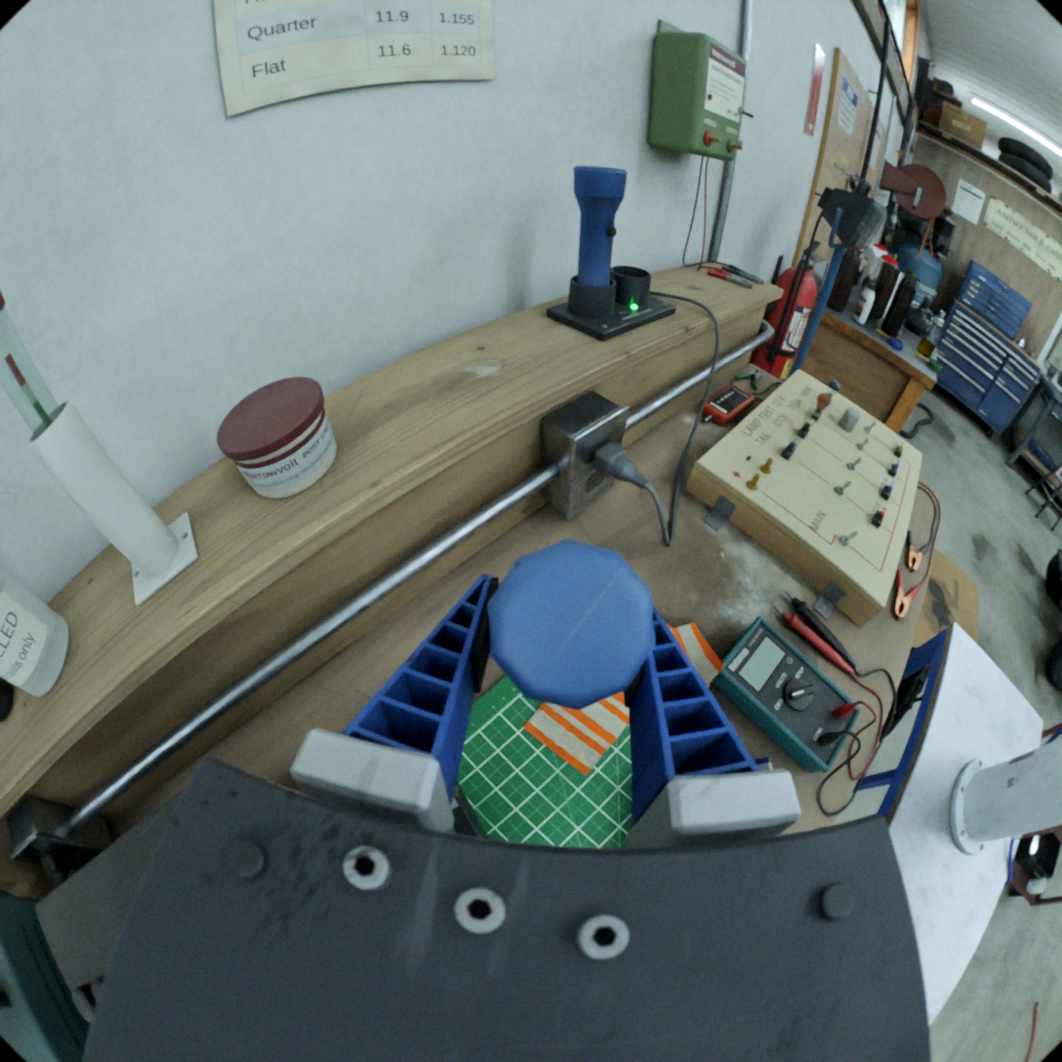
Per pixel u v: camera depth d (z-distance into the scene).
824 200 0.581
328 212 0.265
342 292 0.330
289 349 0.329
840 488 0.461
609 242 0.363
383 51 0.169
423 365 0.386
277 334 0.310
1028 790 0.141
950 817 0.226
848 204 0.520
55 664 0.168
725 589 0.442
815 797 0.293
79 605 0.214
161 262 0.189
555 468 0.429
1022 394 1.733
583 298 0.410
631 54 0.280
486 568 0.462
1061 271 0.925
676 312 0.476
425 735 0.082
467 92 0.246
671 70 0.293
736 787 0.060
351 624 0.387
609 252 0.373
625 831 0.293
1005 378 1.831
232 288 0.251
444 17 0.164
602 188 0.305
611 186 0.304
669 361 0.515
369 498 0.282
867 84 0.566
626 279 0.429
